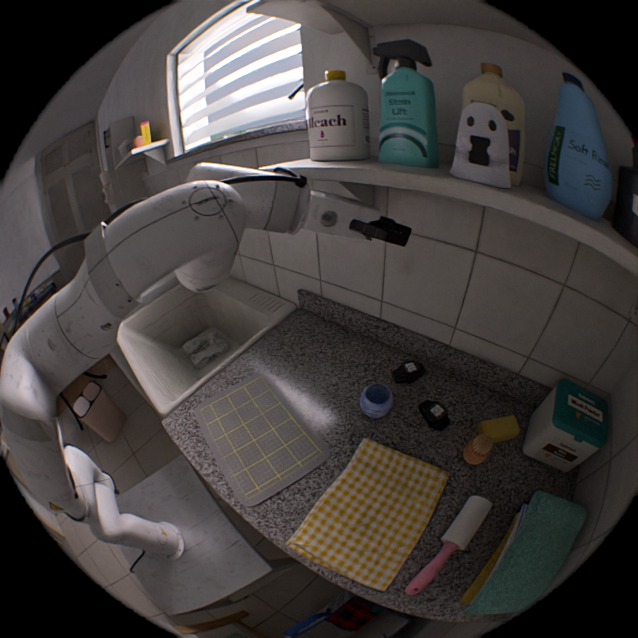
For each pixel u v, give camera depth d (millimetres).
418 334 640
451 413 527
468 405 537
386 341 707
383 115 280
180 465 615
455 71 252
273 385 623
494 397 541
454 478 406
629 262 116
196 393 607
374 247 588
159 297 1001
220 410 564
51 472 89
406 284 591
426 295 573
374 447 466
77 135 1441
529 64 147
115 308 150
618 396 285
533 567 141
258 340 773
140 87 718
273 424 537
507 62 176
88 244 138
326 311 793
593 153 121
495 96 183
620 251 121
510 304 448
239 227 198
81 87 519
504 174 202
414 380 604
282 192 268
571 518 177
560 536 164
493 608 103
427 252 513
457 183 213
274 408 570
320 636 422
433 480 399
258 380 636
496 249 412
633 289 222
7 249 1366
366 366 660
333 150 346
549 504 223
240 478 433
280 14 184
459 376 607
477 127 182
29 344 108
